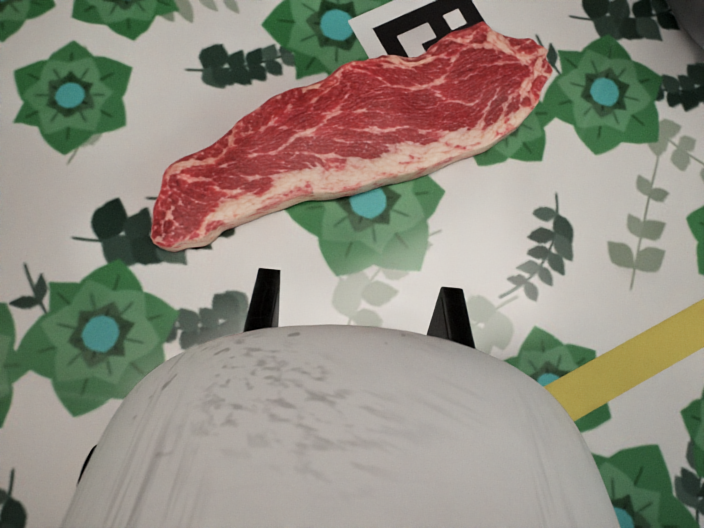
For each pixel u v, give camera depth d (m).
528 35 0.192
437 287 0.172
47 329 0.159
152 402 0.066
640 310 0.177
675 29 0.198
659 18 0.198
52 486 0.152
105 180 0.169
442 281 0.173
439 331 0.101
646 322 0.176
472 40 0.178
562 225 0.180
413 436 0.058
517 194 0.181
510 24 0.192
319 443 0.056
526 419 0.066
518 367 0.170
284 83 0.180
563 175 0.183
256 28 0.183
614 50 0.194
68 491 0.152
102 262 0.164
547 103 0.188
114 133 0.172
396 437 0.057
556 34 0.193
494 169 0.181
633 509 0.165
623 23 0.197
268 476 0.053
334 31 0.185
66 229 0.165
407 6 0.190
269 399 0.061
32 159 0.168
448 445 0.058
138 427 0.064
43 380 0.156
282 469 0.054
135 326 0.162
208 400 0.062
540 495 0.058
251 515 0.050
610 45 0.194
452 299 0.100
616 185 0.184
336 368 0.064
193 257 0.167
